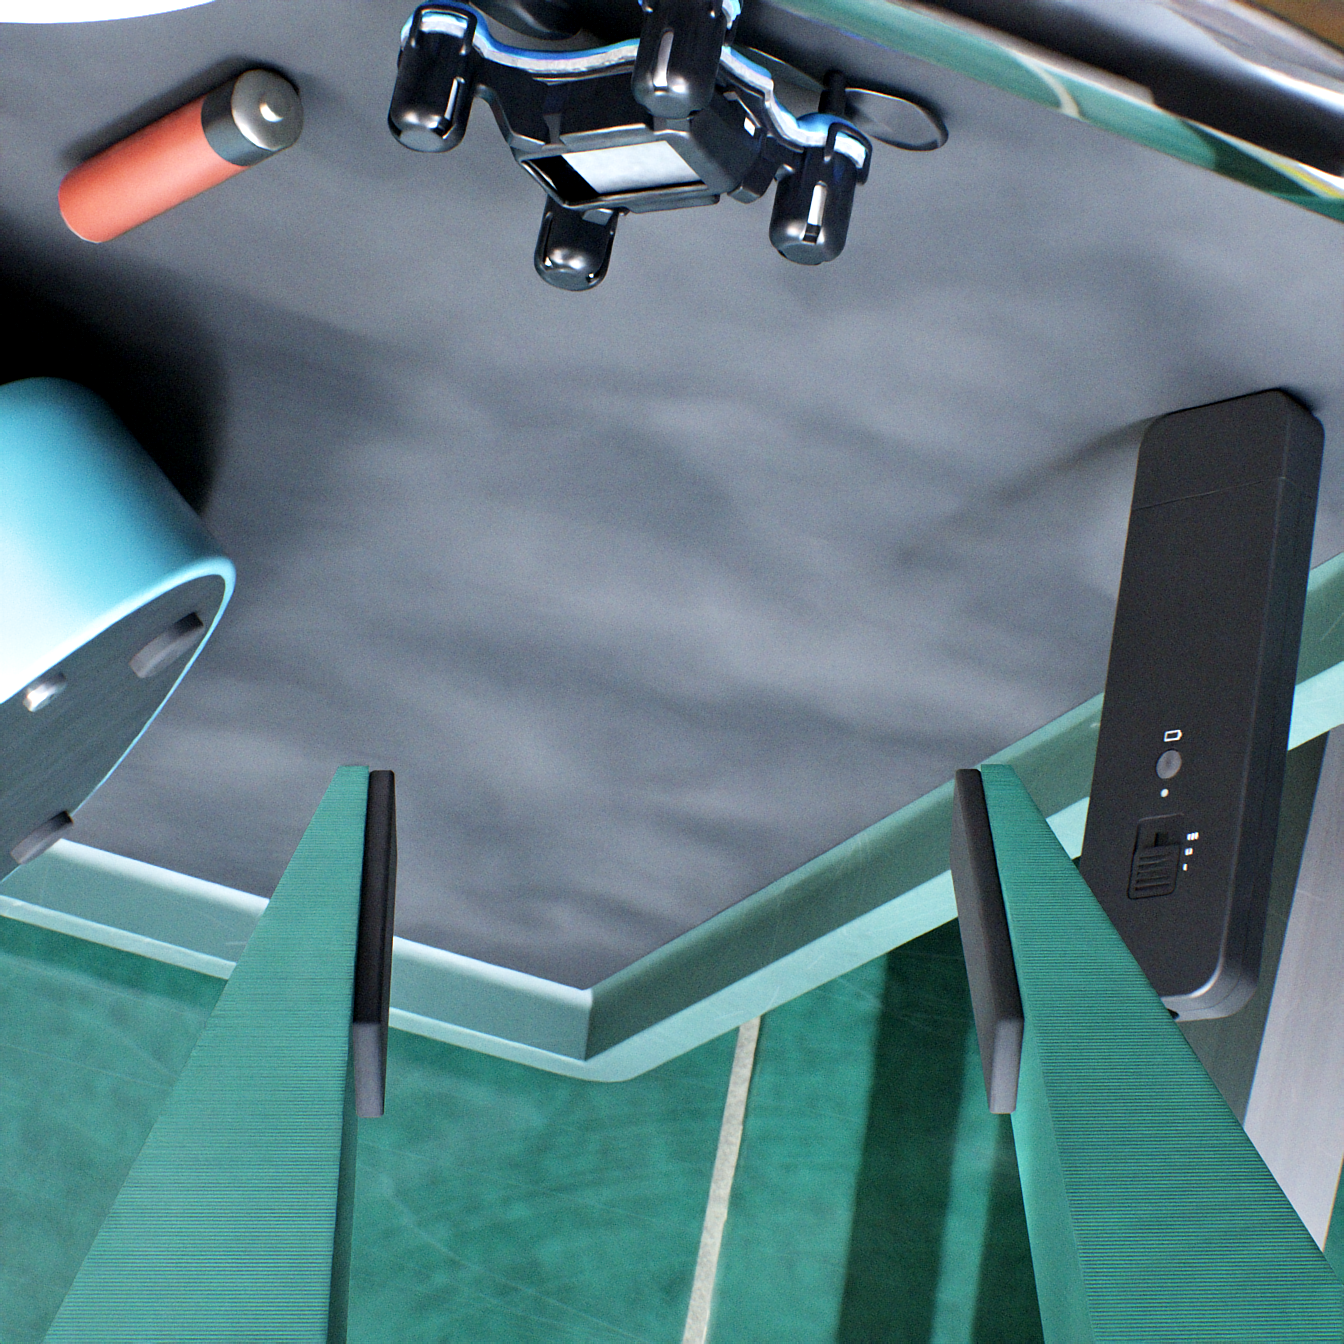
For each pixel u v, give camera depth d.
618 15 0.403
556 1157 0.791
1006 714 0.578
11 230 0.480
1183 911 0.433
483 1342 0.772
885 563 0.531
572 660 0.590
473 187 0.446
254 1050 0.249
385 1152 0.776
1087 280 0.440
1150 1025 0.253
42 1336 0.737
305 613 0.592
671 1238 0.795
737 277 0.456
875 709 0.586
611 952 0.740
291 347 0.499
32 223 0.477
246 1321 0.224
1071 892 0.267
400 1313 0.767
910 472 0.500
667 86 0.369
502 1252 0.780
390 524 0.551
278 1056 0.248
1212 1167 0.239
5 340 0.513
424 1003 0.761
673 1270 0.793
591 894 0.706
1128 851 0.443
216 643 0.613
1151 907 0.437
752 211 0.439
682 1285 0.793
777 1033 0.820
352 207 0.457
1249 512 0.451
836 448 0.497
